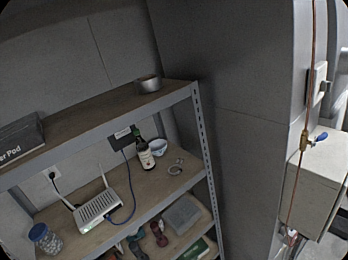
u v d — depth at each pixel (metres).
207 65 0.649
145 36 0.929
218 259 1.637
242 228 0.987
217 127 0.765
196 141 0.961
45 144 0.485
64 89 0.777
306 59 0.455
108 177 0.962
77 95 0.818
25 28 0.619
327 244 1.442
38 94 0.719
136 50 0.923
